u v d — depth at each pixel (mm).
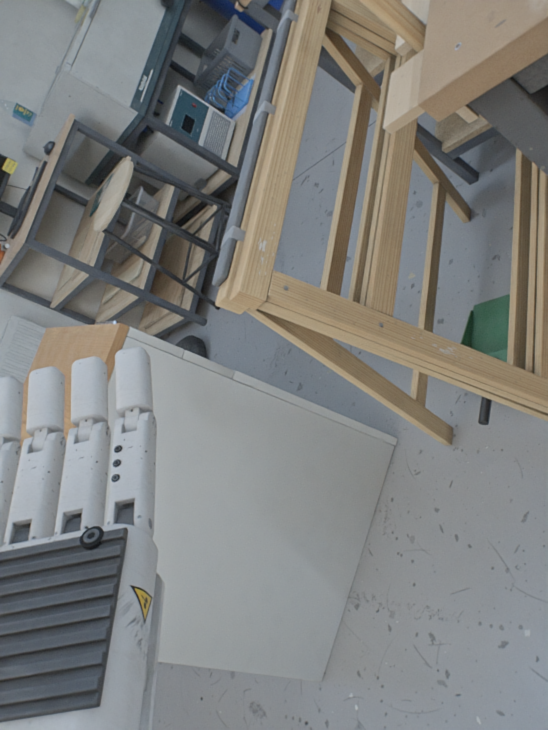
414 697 1258
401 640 1338
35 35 3346
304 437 1426
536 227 1213
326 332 981
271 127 1025
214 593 1319
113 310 2956
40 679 161
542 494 1194
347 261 2084
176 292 2988
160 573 1253
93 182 3297
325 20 1094
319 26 1083
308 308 911
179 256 3157
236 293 882
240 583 1352
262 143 1013
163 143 3032
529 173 1314
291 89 1015
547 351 1098
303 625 1445
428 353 981
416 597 1348
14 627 175
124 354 259
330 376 1921
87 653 163
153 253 2800
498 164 1643
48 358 1646
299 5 1137
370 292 975
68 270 2974
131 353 259
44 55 3355
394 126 582
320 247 2271
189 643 1293
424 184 1885
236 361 2492
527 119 506
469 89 471
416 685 1265
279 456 1392
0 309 2956
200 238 2884
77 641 166
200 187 3306
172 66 3759
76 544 195
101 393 255
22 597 185
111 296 3061
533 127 512
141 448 233
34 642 169
